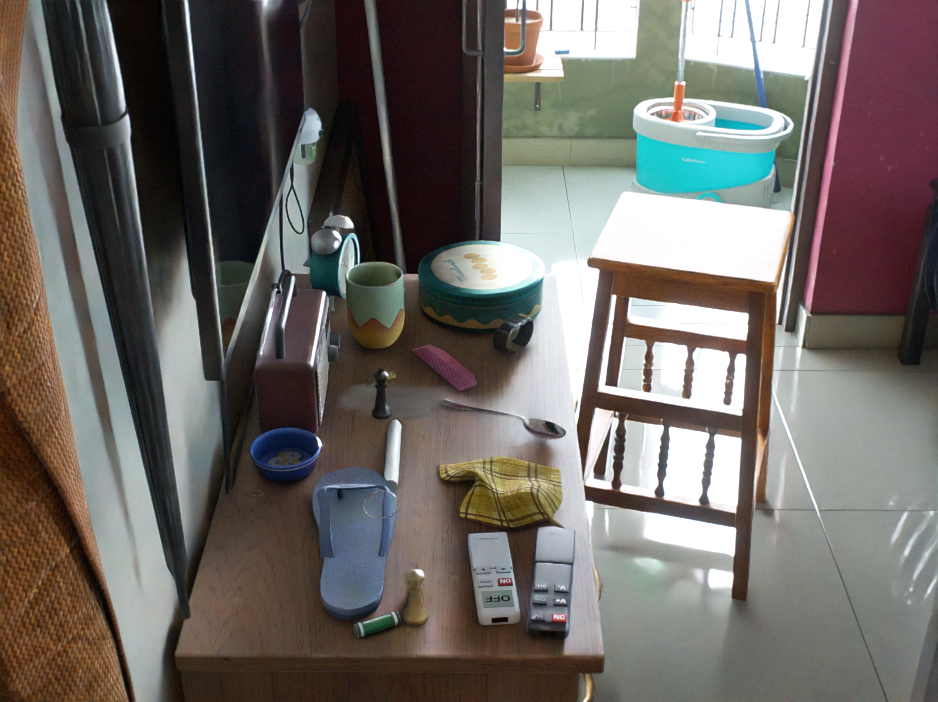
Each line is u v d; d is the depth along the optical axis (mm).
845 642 2541
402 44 3118
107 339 1156
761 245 2451
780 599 2648
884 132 3226
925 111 3199
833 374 3408
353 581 1442
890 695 2420
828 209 3330
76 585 747
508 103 4519
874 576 2711
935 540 2815
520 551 1512
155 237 1331
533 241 4091
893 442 3138
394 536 1534
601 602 2638
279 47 1639
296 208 2414
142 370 1104
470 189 3392
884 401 3296
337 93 3148
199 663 1368
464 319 1941
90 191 996
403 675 1390
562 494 1604
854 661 2496
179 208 1440
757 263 2385
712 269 2363
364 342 1897
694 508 2584
